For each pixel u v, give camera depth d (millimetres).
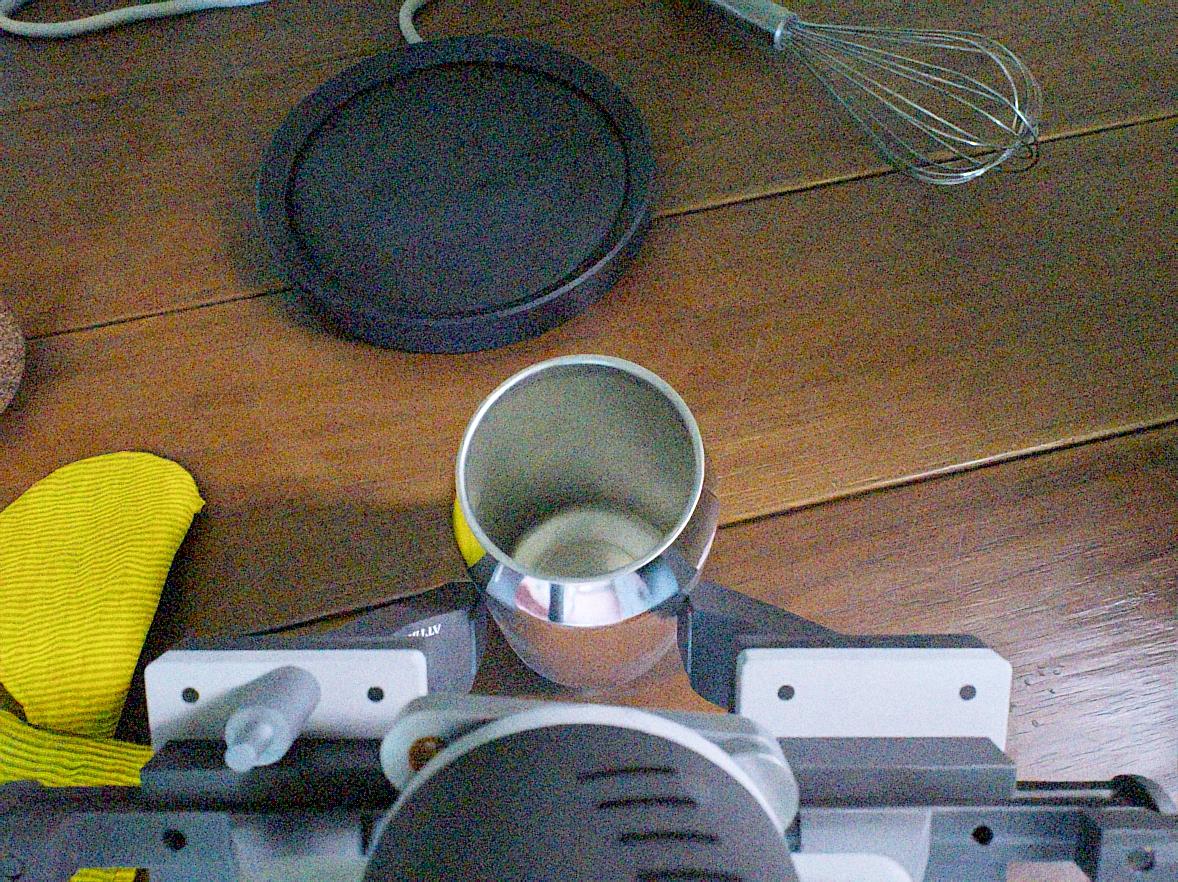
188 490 277
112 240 345
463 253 316
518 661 253
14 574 262
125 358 314
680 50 398
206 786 109
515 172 337
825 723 117
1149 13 402
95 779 226
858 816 107
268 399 303
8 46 413
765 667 115
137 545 259
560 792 75
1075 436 287
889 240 334
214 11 423
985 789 110
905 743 115
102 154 372
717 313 318
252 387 306
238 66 401
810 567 265
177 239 344
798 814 108
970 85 380
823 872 92
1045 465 281
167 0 429
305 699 109
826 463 284
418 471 287
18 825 104
